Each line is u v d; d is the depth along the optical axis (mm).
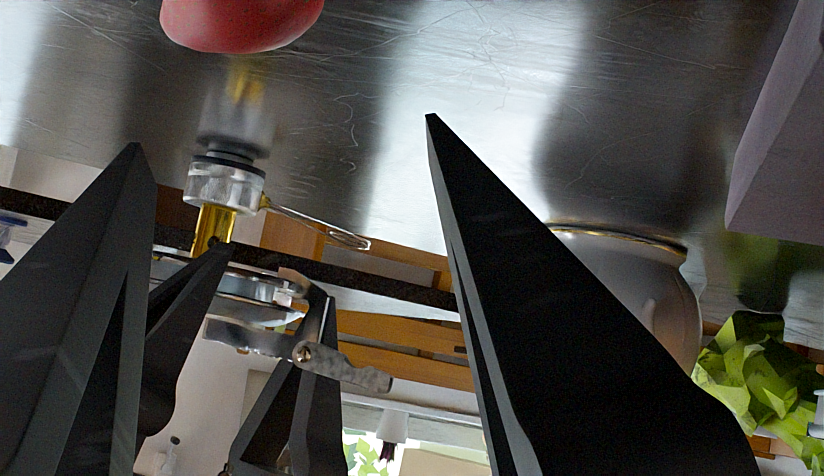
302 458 421
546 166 357
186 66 318
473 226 138
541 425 111
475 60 255
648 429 105
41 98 418
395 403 3856
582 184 374
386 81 290
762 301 595
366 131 359
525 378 119
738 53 215
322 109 339
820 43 143
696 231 421
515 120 304
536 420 113
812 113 171
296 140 399
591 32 219
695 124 271
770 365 604
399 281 1246
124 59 325
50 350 128
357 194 501
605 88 256
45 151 570
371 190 481
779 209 246
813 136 183
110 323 150
